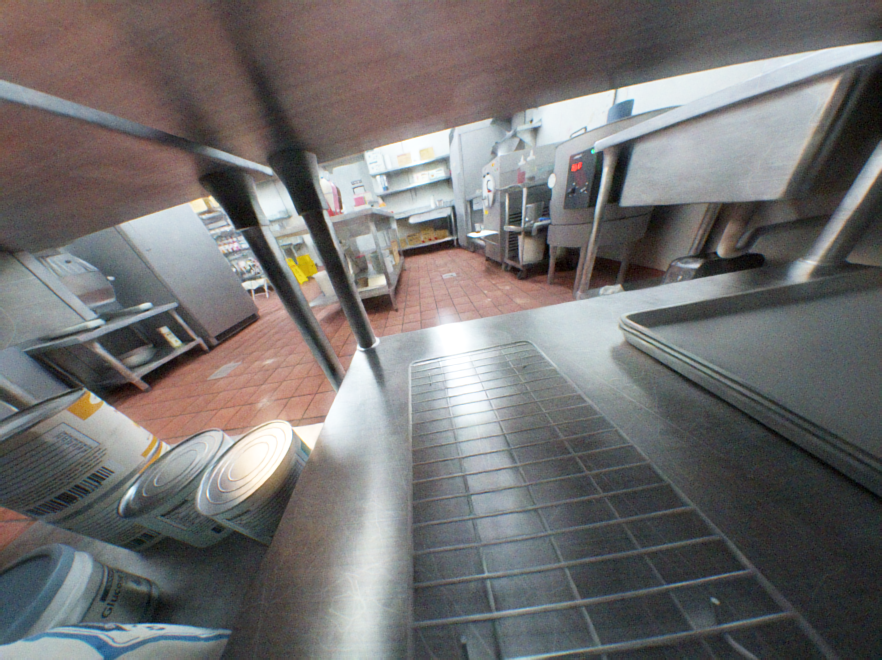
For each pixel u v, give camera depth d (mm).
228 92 135
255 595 139
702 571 110
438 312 1645
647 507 138
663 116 586
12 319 304
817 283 253
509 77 194
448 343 368
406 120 235
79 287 1261
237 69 120
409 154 3751
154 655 172
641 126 648
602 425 192
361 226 2525
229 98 141
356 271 2748
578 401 219
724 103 463
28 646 161
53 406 327
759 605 97
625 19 146
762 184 459
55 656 151
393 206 4417
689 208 1042
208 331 1906
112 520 349
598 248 1664
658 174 666
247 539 382
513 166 1771
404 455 207
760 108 436
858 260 621
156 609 317
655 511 136
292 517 178
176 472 358
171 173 222
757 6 151
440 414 241
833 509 117
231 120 164
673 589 98
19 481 274
